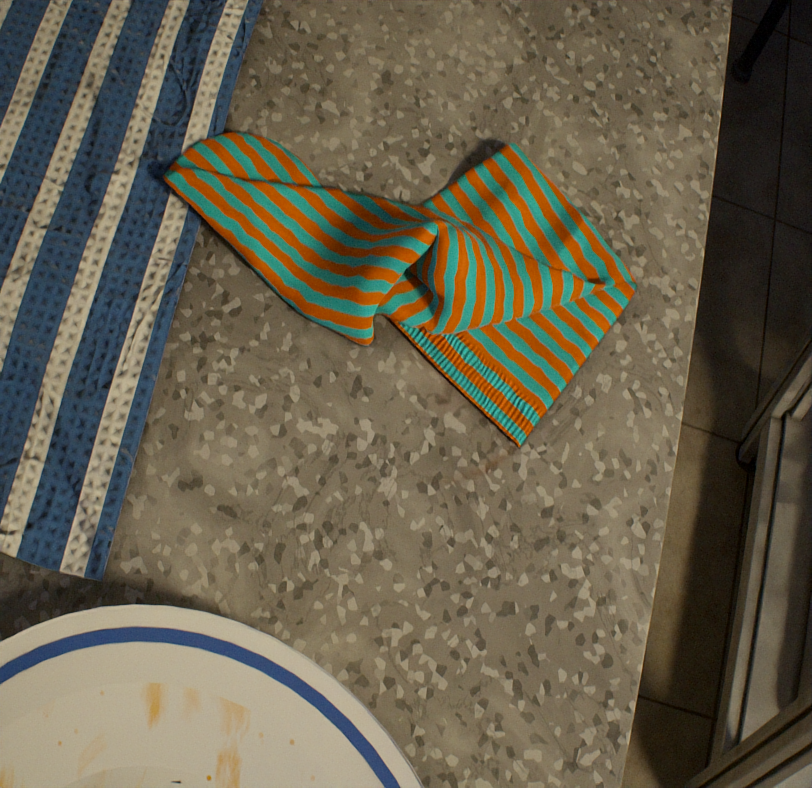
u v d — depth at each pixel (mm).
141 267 563
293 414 547
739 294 1684
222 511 527
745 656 1332
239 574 517
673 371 575
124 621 482
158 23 621
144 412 535
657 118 633
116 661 478
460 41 639
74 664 475
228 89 607
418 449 547
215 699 478
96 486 520
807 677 1288
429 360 564
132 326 552
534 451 552
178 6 625
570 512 542
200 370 551
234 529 524
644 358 576
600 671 515
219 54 614
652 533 542
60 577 508
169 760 475
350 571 522
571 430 558
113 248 566
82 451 526
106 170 584
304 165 595
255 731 476
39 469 520
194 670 480
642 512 545
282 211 579
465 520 536
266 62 622
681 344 581
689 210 612
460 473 544
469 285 551
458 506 538
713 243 1712
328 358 560
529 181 593
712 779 1296
